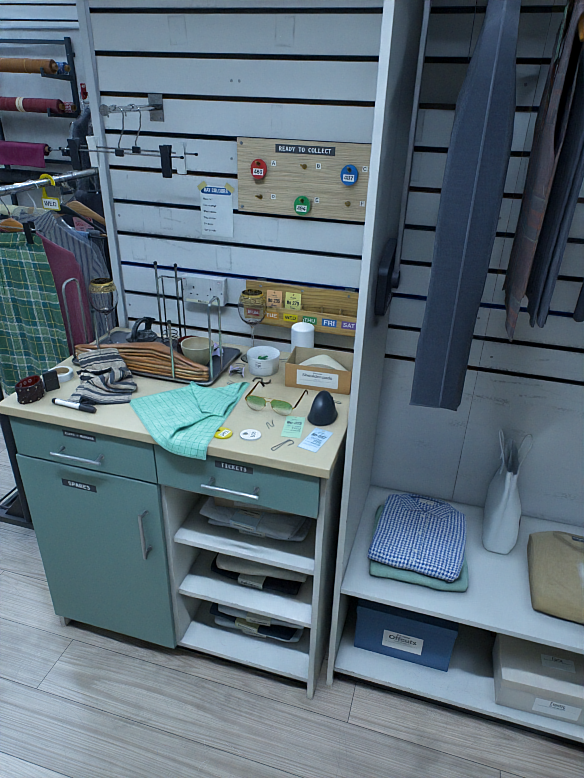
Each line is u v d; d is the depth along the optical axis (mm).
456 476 1907
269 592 1721
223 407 1499
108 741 1627
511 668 1630
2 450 2866
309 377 1612
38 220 1974
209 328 1555
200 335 1932
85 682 1782
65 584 1817
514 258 1253
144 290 1914
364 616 1739
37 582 2127
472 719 1711
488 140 942
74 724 1667
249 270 1771
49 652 1872
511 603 1560
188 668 1832
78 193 2290
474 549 1738
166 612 1733
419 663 1763
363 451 1602
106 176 1765
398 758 1606
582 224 1450
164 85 1591
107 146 1721
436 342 1129
